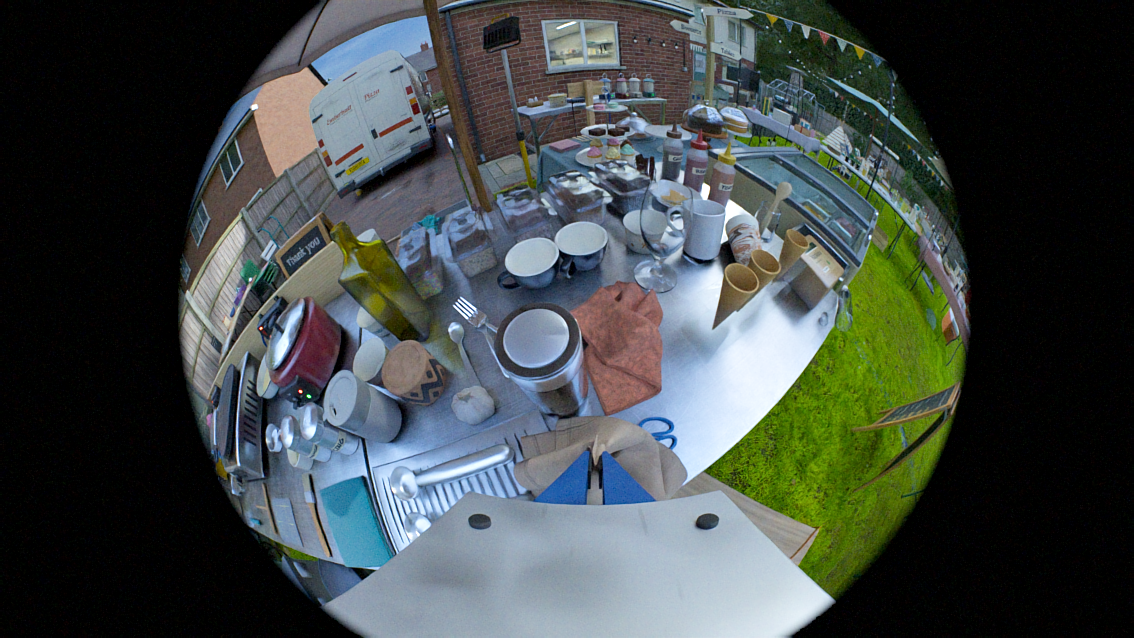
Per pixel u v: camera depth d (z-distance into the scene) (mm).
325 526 167
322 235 972
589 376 359
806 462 744
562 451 182
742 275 285
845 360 1001
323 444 224
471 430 320
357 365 341
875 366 882
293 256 915
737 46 5304
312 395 308
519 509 56
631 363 354
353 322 466
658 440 287
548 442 270
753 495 740
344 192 3028
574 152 1132
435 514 238
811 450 768
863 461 558
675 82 3134
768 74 7982
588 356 365
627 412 322
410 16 616
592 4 1709
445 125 6585
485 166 3039
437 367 350
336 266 480
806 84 6075
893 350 877
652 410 319
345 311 493
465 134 732
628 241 494
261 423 267
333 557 121
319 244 988
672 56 2690
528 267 481
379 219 2659
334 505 201
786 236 314
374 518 212
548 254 468
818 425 837
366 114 2406
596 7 1763
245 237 1271
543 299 450
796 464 757
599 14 1876
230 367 219
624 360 352
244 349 328
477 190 920
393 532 193
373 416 260
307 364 304
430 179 3143
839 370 968
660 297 429
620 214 583
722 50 1033
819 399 930
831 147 1669
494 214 640
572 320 207
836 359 1026
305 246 938
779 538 235
